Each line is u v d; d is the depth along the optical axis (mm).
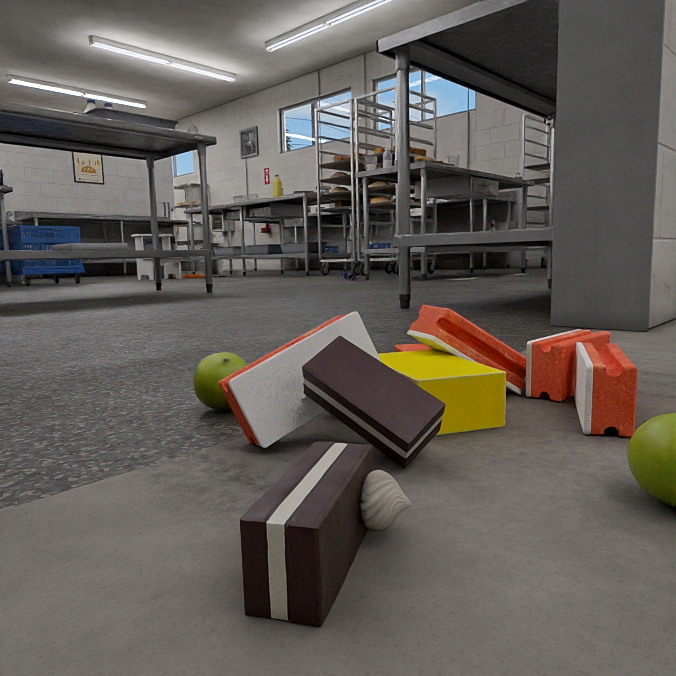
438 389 551
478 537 353
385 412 462
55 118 2568
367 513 335
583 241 1298
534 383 685
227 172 11265
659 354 962
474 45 1902
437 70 2066
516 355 698
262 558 272
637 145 1199
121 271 9371
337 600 292
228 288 3743
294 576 269
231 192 11251
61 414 671
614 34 1204
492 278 4272
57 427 617
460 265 7854
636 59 1181
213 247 7660
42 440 573
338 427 591
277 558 271
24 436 588
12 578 320
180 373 902
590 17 1233
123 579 316
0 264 5716
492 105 7265
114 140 3216
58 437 581
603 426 538
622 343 1087
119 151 3410
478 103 7395
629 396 527
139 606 291
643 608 279
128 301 2686
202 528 374
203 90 10218
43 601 297
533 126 6931
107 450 537
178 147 3455
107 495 432
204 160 3201
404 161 1873
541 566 319
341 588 302
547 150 6795
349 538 318
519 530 361
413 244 1874
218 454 518
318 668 244
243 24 7416
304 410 531
